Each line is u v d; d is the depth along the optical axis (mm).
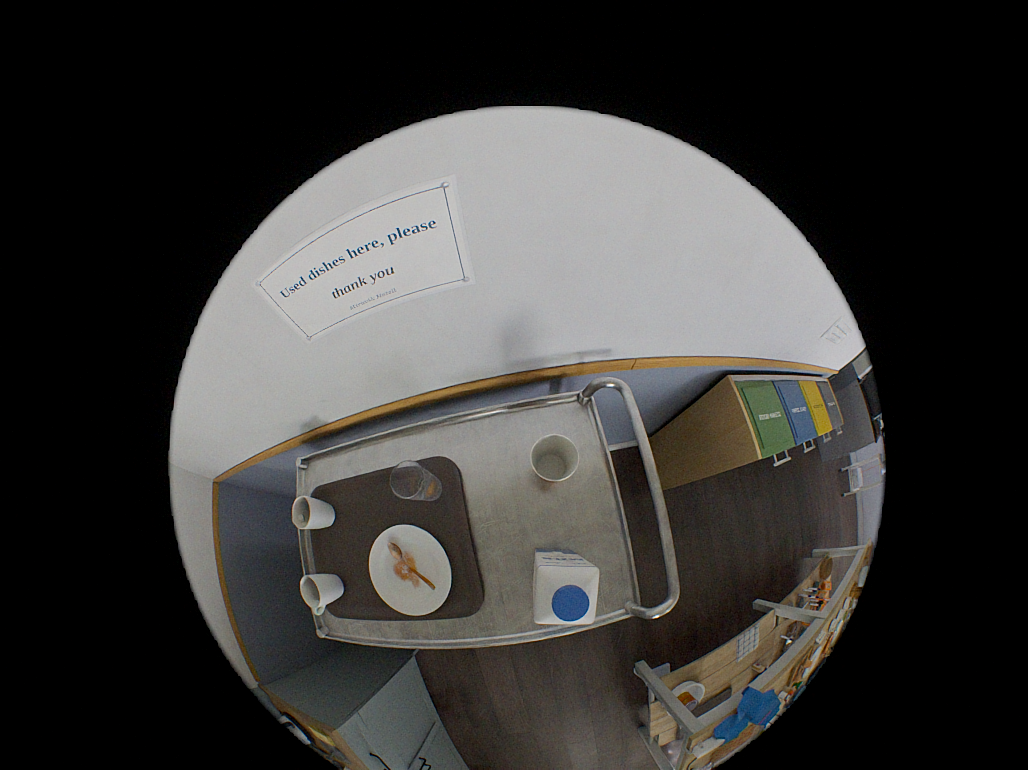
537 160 117
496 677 1101
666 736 728
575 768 849
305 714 291
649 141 67
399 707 701
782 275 208
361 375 390
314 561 441
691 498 1322
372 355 352
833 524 1183
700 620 1138
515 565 459
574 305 349
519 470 502
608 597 440
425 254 210
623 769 799
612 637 1150
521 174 134
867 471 944
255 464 542
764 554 1205
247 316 149
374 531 471
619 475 1364
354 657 915
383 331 311
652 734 749
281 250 107
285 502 976
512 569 457
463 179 130
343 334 284
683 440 943
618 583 446
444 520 477
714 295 314
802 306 265
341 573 447
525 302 330
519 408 531
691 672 857
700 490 1331
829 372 595
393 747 472
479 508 485
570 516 479
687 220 176
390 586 436
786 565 1163
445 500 486
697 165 77
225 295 85
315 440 556
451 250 215
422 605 422
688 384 699
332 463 512
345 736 313
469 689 1076
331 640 965
